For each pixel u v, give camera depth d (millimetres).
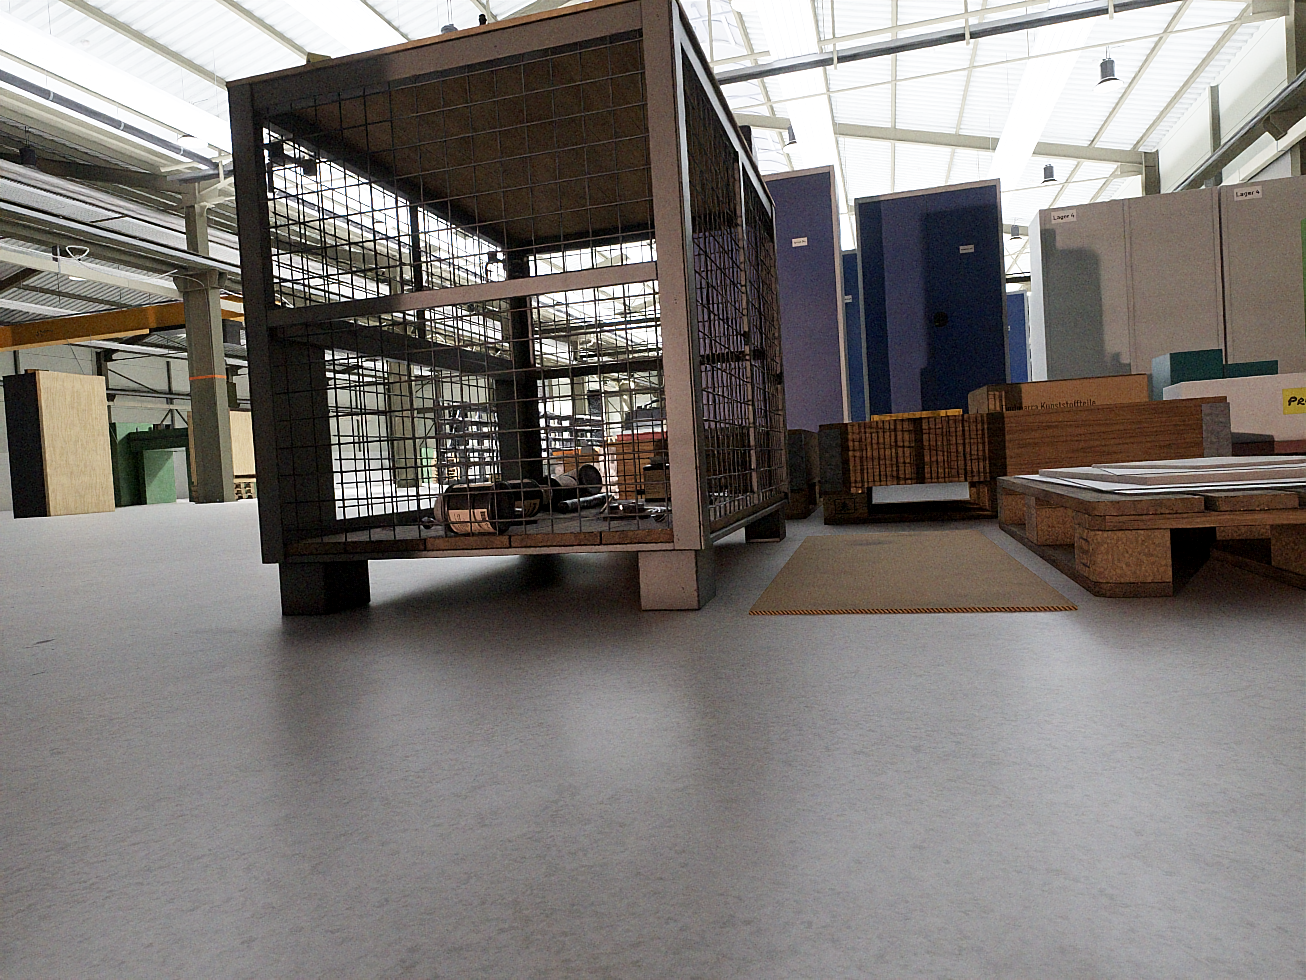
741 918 445
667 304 1347
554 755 718
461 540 1472
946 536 2218
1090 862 481
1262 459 1634
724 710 817
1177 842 498
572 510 2082
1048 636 1042
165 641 1393
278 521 1563
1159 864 474
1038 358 7950
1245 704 740
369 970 419
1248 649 923
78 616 1756
